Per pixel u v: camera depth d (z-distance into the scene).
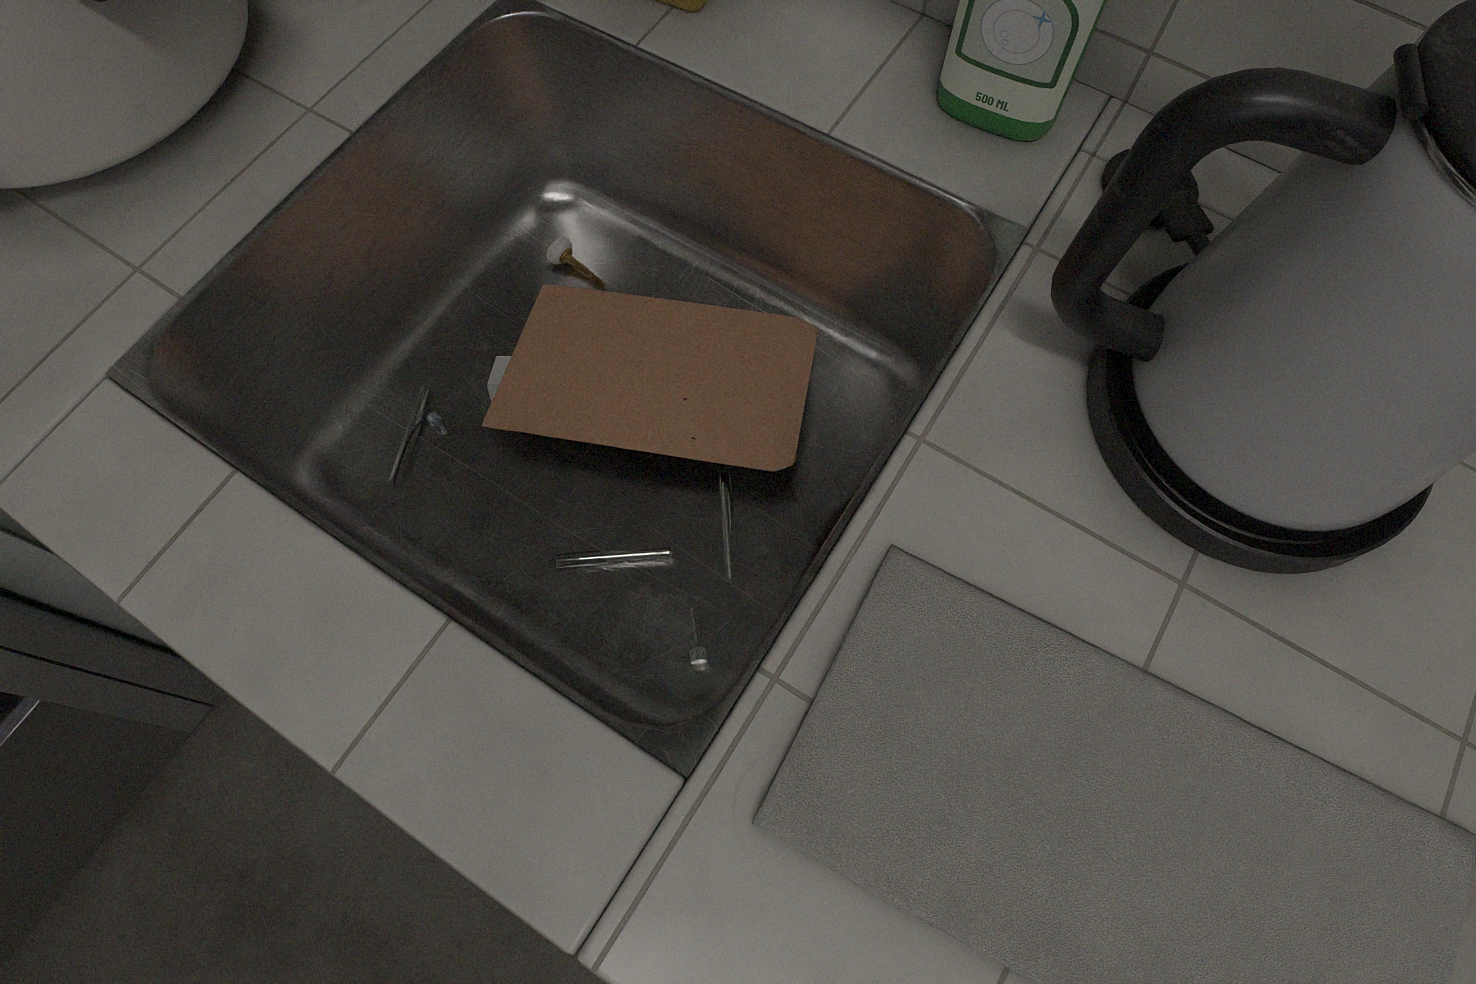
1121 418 0.439
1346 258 0.298
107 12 0.438
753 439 0.613
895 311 0.632
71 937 1.117
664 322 0.674
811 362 0.653
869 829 0.374
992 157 0.530
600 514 0.619
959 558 0.429
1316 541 0.417
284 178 0.524
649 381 0.641
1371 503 0.373
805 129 0.539
